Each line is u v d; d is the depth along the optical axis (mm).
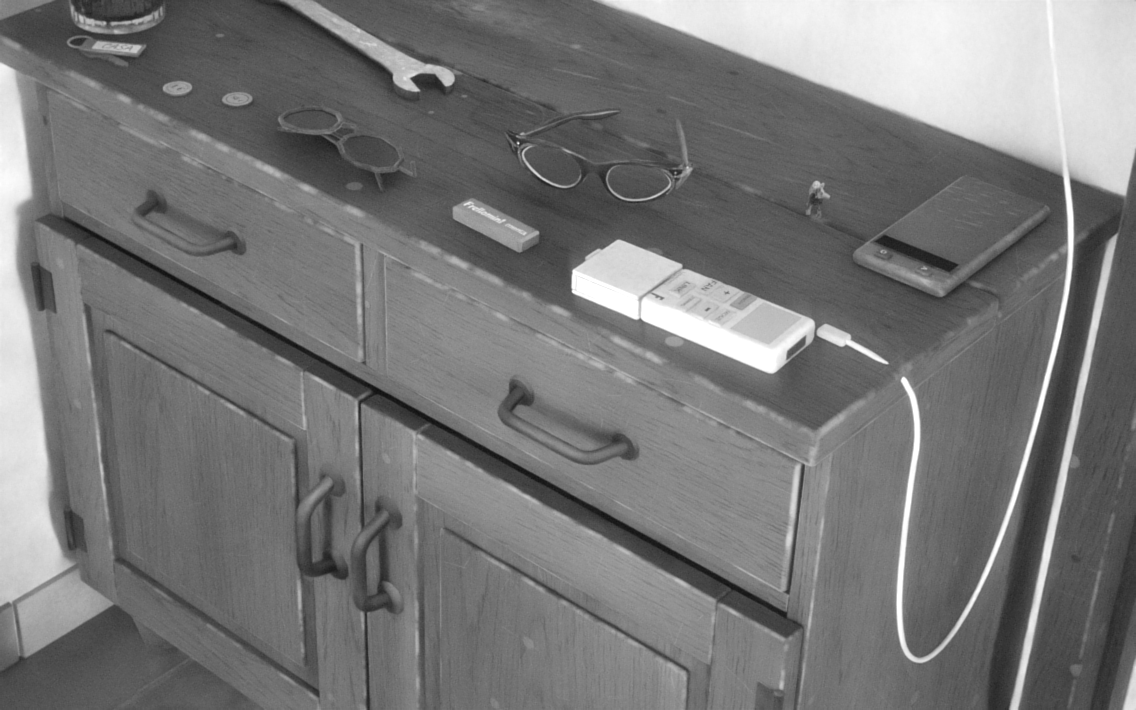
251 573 1848
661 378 1341
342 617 1769
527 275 1418
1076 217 1510
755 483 1378
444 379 1562
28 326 1965
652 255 1408
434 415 1596
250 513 1806
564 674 1589
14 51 1709
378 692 1780
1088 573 1603
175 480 1871
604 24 1773
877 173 1558
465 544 1608
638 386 1418
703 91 1668
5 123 1848
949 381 1430
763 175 1550
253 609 1872
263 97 1636
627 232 1472
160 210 1724
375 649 1754
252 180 1557
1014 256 1459
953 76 1601
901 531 1470
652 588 1469
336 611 1771
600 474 1484
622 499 1479
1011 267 1446
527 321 1408
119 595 2034
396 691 1759
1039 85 1552
